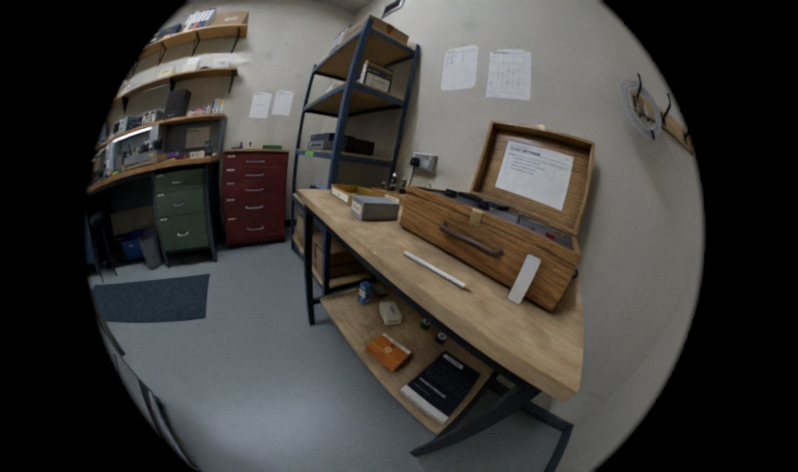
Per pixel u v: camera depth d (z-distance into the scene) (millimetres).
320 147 1189
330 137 1163
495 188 667
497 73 595
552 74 414
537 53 418
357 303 1015
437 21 716
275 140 1756
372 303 1040
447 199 404
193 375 374
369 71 821
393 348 726
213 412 284
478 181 696
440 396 541
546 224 472
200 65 683
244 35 812
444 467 341
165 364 281
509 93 587
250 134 1533
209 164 994
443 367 676
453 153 857
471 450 410
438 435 406
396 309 960
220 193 1536
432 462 372
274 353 752
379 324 901
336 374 759
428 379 615
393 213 577
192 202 930
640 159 224
